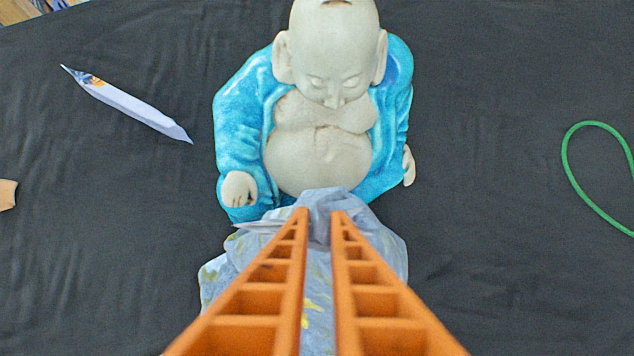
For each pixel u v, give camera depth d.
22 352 0.502
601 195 0.551
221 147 0.424
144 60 0.586
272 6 0.607
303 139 0.428
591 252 0.535
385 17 0.605
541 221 0.543
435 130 0.568
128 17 0.600
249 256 0.336
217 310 0.089
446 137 0.566
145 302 0.516
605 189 0.553
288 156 0.430
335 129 0.432
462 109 0.575
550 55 0.594
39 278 0.521
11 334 0.506
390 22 0.603
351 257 0.129
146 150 0.558
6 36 0.592
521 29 0.603
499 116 0.573
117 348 0.504
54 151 0.556
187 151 0.558
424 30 0.601
